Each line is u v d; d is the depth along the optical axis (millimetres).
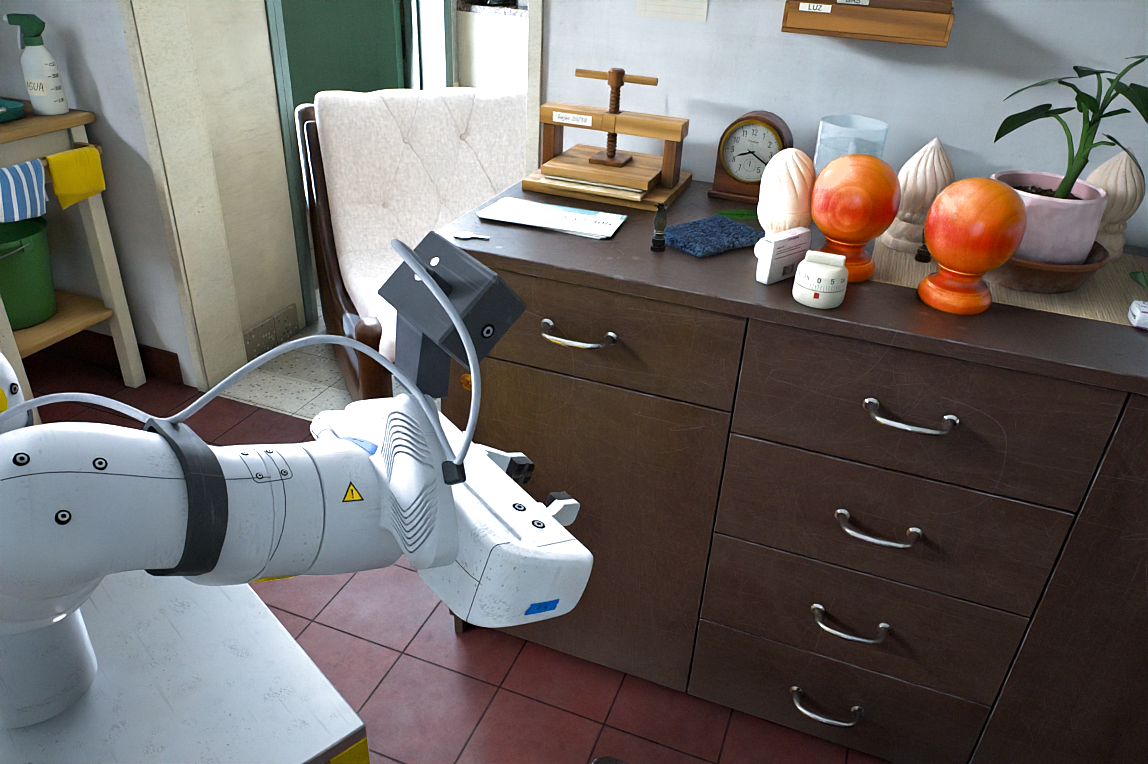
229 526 385
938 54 1332
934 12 1224
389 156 2413
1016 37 1285
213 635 780
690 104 1507
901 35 1225
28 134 1859
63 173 1884
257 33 2233
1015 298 1105
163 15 1921
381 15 3107
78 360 2448
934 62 1339
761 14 1398
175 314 2243
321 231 2476
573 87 1570
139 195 2093
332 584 1707
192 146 2085
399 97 2410
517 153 2551
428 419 433
